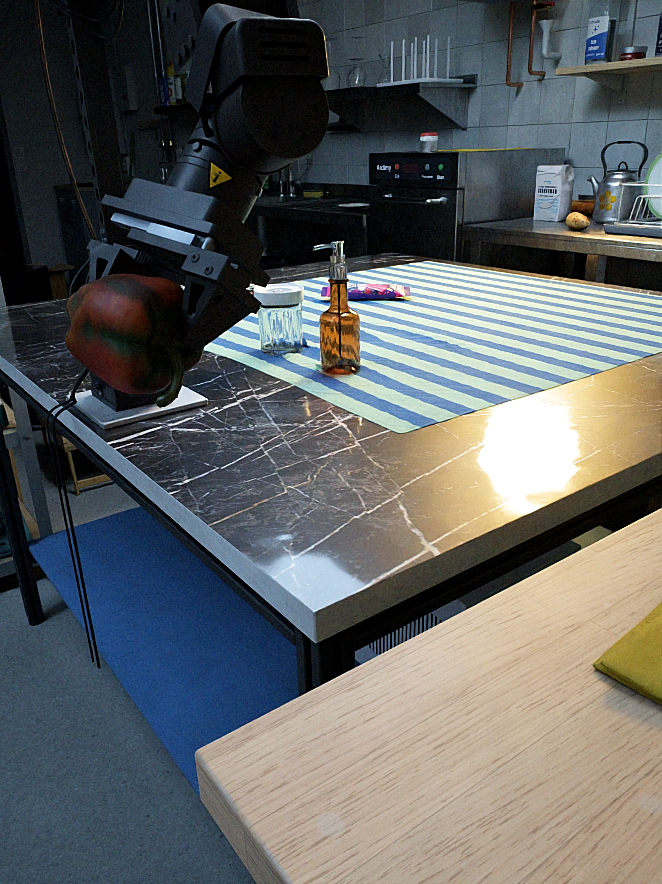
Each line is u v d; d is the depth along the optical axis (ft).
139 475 2.657
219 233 1.434
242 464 2.654
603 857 0.998
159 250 1.502
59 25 19.741
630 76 7.804
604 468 2.535
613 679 1.323
